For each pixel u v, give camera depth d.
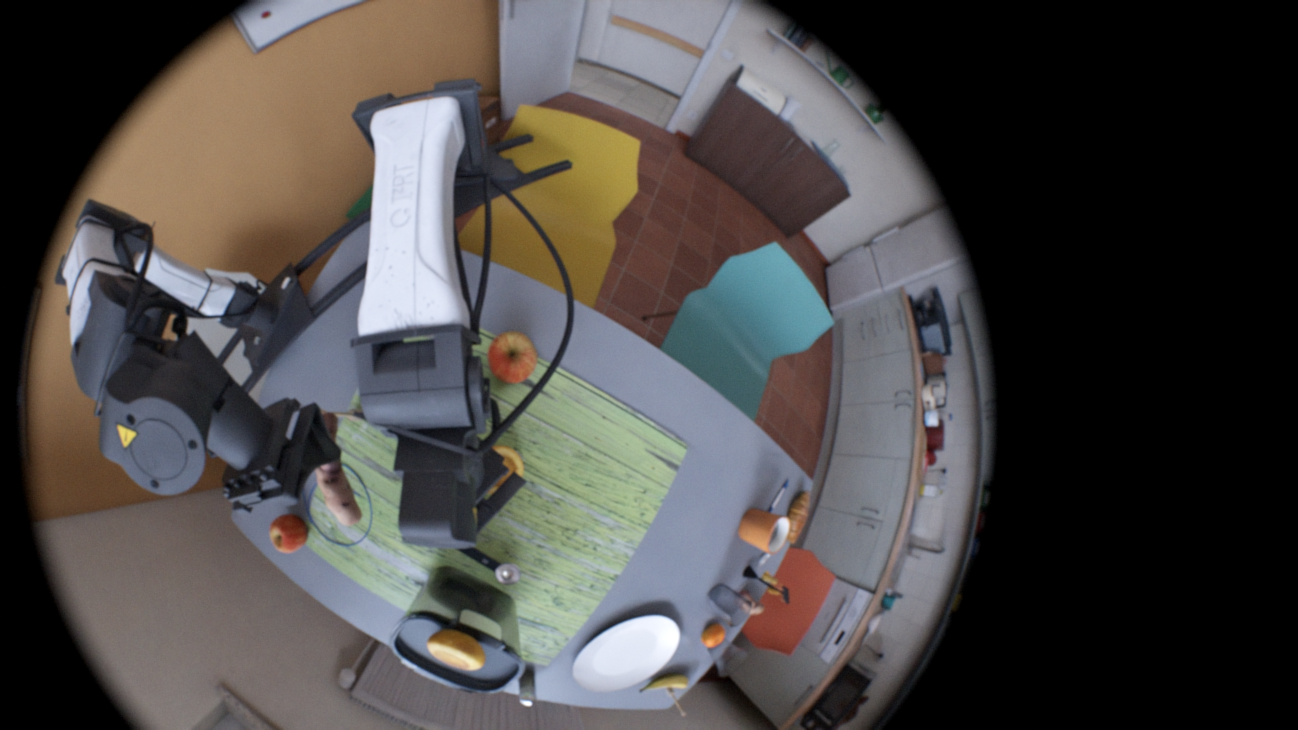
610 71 1.338
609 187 0.588
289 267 0.422
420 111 0.102
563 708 0.699
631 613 0.423
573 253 0.743
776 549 0.337
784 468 0.433
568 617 0.420
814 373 1.193
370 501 0.427
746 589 0.422
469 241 0.728
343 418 0.434
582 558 0.425
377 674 0.585
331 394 0.438
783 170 0.735
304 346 0.442
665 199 1.232
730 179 1.168
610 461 0.432
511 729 0.544
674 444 0.433
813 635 0.521
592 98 1.287
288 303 0.419
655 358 0.441
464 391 0.152
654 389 0.439
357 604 0.422
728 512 0.430
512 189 0.431
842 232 0.797
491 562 0.408
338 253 0.450
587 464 0.431
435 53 0.514
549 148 0.536
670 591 0.424
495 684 0.266
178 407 0.063
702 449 0.435
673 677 0.388
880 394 0.646
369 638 0.801
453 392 0.152
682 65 0.812
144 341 0.055
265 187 0.519
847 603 0.426
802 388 1.188
